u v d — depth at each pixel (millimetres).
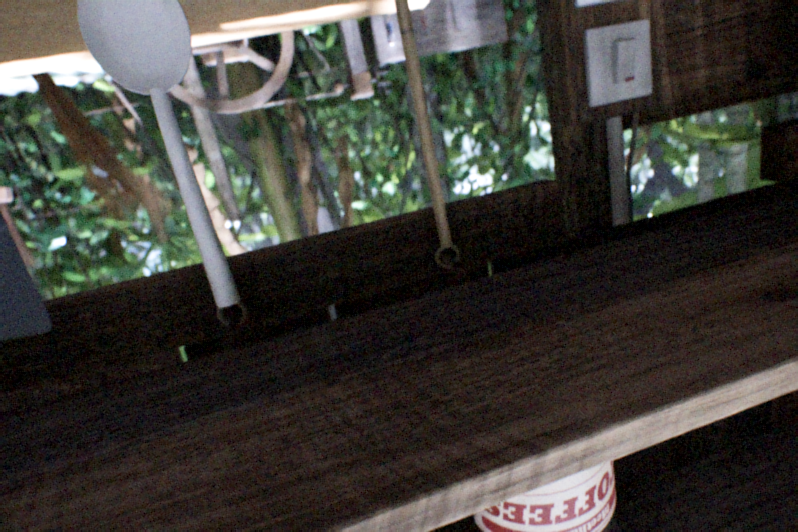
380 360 319
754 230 415
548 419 229
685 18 520
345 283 378
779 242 379
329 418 265
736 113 3316
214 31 1025
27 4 679
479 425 234
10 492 256
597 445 216
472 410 247
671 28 518
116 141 3221
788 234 392
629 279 367
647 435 222
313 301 374
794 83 578
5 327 295
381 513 195
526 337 310
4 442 311
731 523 482
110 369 373
